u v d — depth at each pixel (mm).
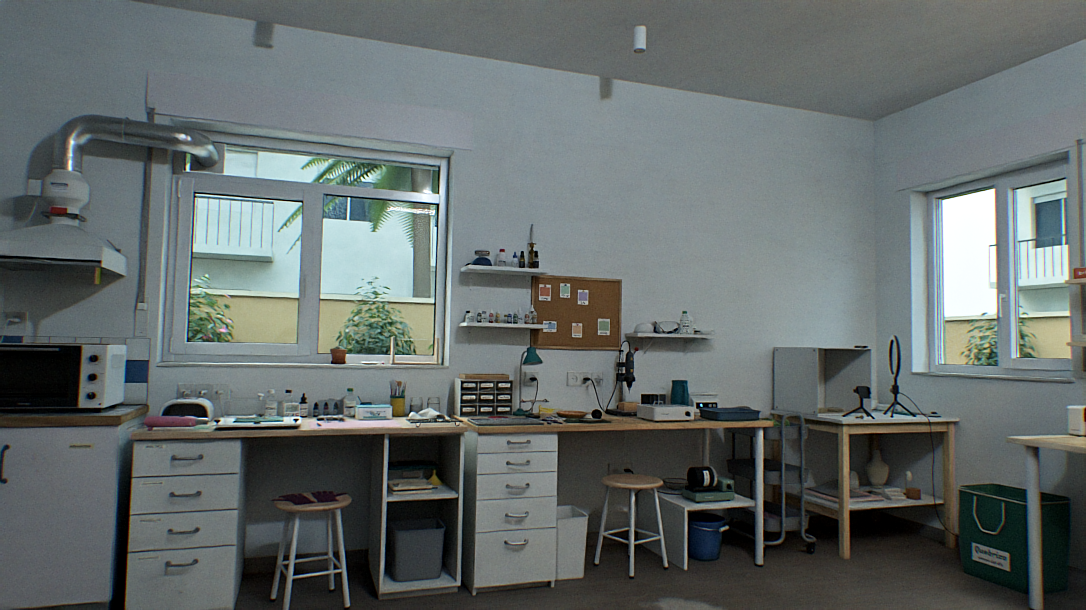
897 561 3801
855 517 4629
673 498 3805
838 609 3068
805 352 4172
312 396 3538
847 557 3833
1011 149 3897
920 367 4508
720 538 3769
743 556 3838
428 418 3280
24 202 3166
